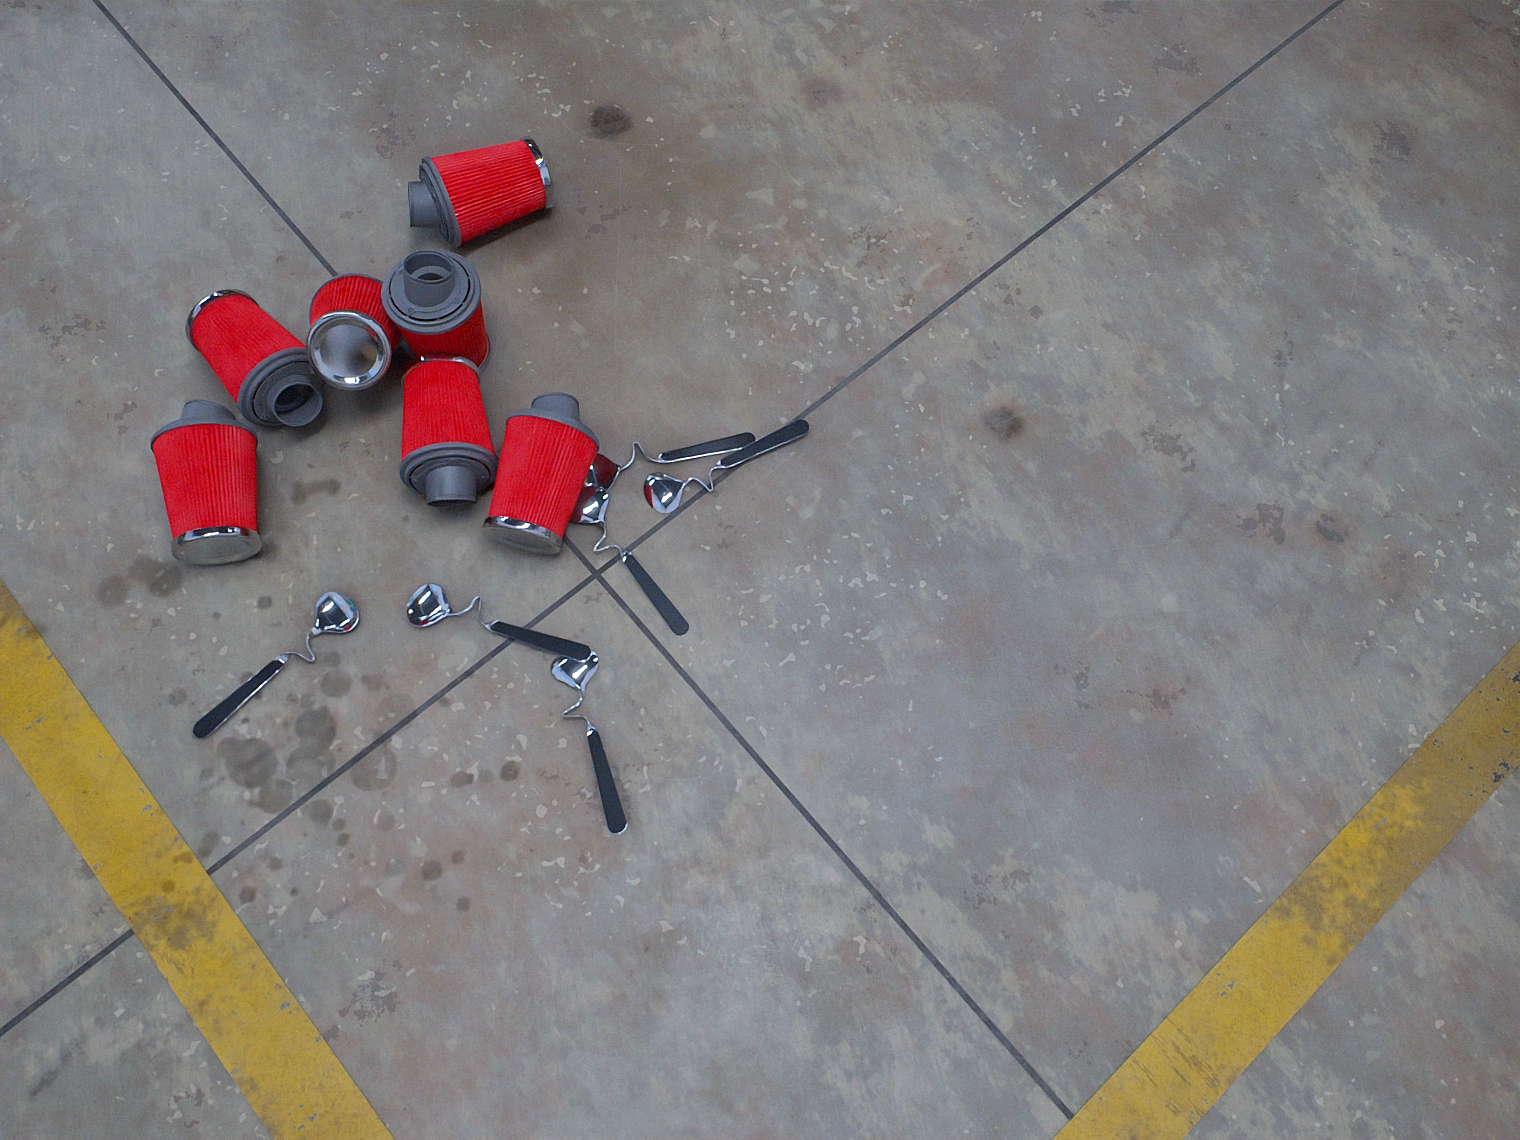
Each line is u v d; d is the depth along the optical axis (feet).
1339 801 3.471
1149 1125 3.135
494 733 3.435
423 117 4.207
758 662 3.546
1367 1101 3.183
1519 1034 3.261
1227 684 3.585
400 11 4.373
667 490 3.704
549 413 3.507
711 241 4.073
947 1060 3.174
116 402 3.759
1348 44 4.516
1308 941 3.322
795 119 4.275
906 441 3.831
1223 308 4.066
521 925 3.249
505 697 3.474
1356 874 3.395
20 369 3.785
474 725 3.441
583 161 4.169
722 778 3.417
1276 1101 3.173
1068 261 4.107
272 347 3.551
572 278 3.996
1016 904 3.327
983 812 3.415
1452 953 3.330
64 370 3.791
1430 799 3.482
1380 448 3.897
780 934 3.271
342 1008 3.155
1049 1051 3.193
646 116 4.251
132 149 4.104
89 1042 3.099
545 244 4.040
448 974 3.196
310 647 3.476
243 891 3.249
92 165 4.073
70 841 3.276
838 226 4.118
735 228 4.096
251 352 3.536
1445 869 3.414
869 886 3.325
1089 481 3.809
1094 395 3.922
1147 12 4.529
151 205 4.026
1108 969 3.275
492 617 3.560
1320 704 3.575
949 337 3.978
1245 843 3.416
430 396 3.538
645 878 3.308
